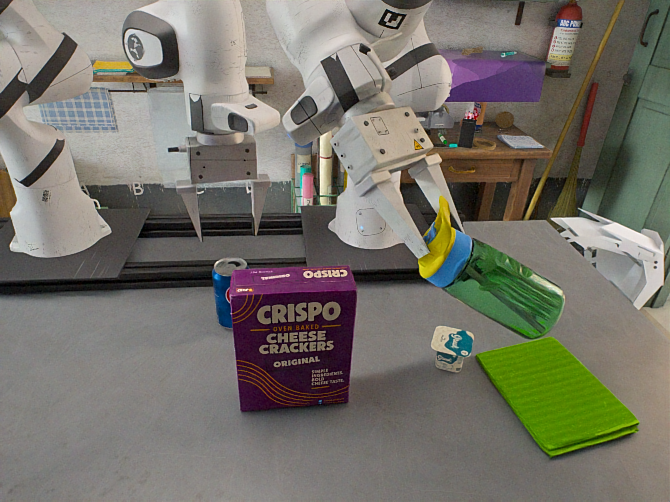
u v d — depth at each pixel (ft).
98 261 3.148
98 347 2.690
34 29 2.659
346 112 1.750
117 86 7.109
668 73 6.825
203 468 2.085
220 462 2.113
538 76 6.675
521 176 7.110
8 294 3.065
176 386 2.471
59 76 2.802
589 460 2.191
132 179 7.857
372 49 1.792
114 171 7.755
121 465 2.083
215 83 2.114
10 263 3.090
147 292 3.138
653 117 7.142
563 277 3.475
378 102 1.729
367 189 1.672
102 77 6.316
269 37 7.005
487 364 2.636
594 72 7.824
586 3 7.265
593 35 7.520
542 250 3.793
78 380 2.481
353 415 2.357
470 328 2.951
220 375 2.547
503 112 7.658
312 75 1.763
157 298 3.088
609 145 7.897
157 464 2.093
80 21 6.629
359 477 2.077
